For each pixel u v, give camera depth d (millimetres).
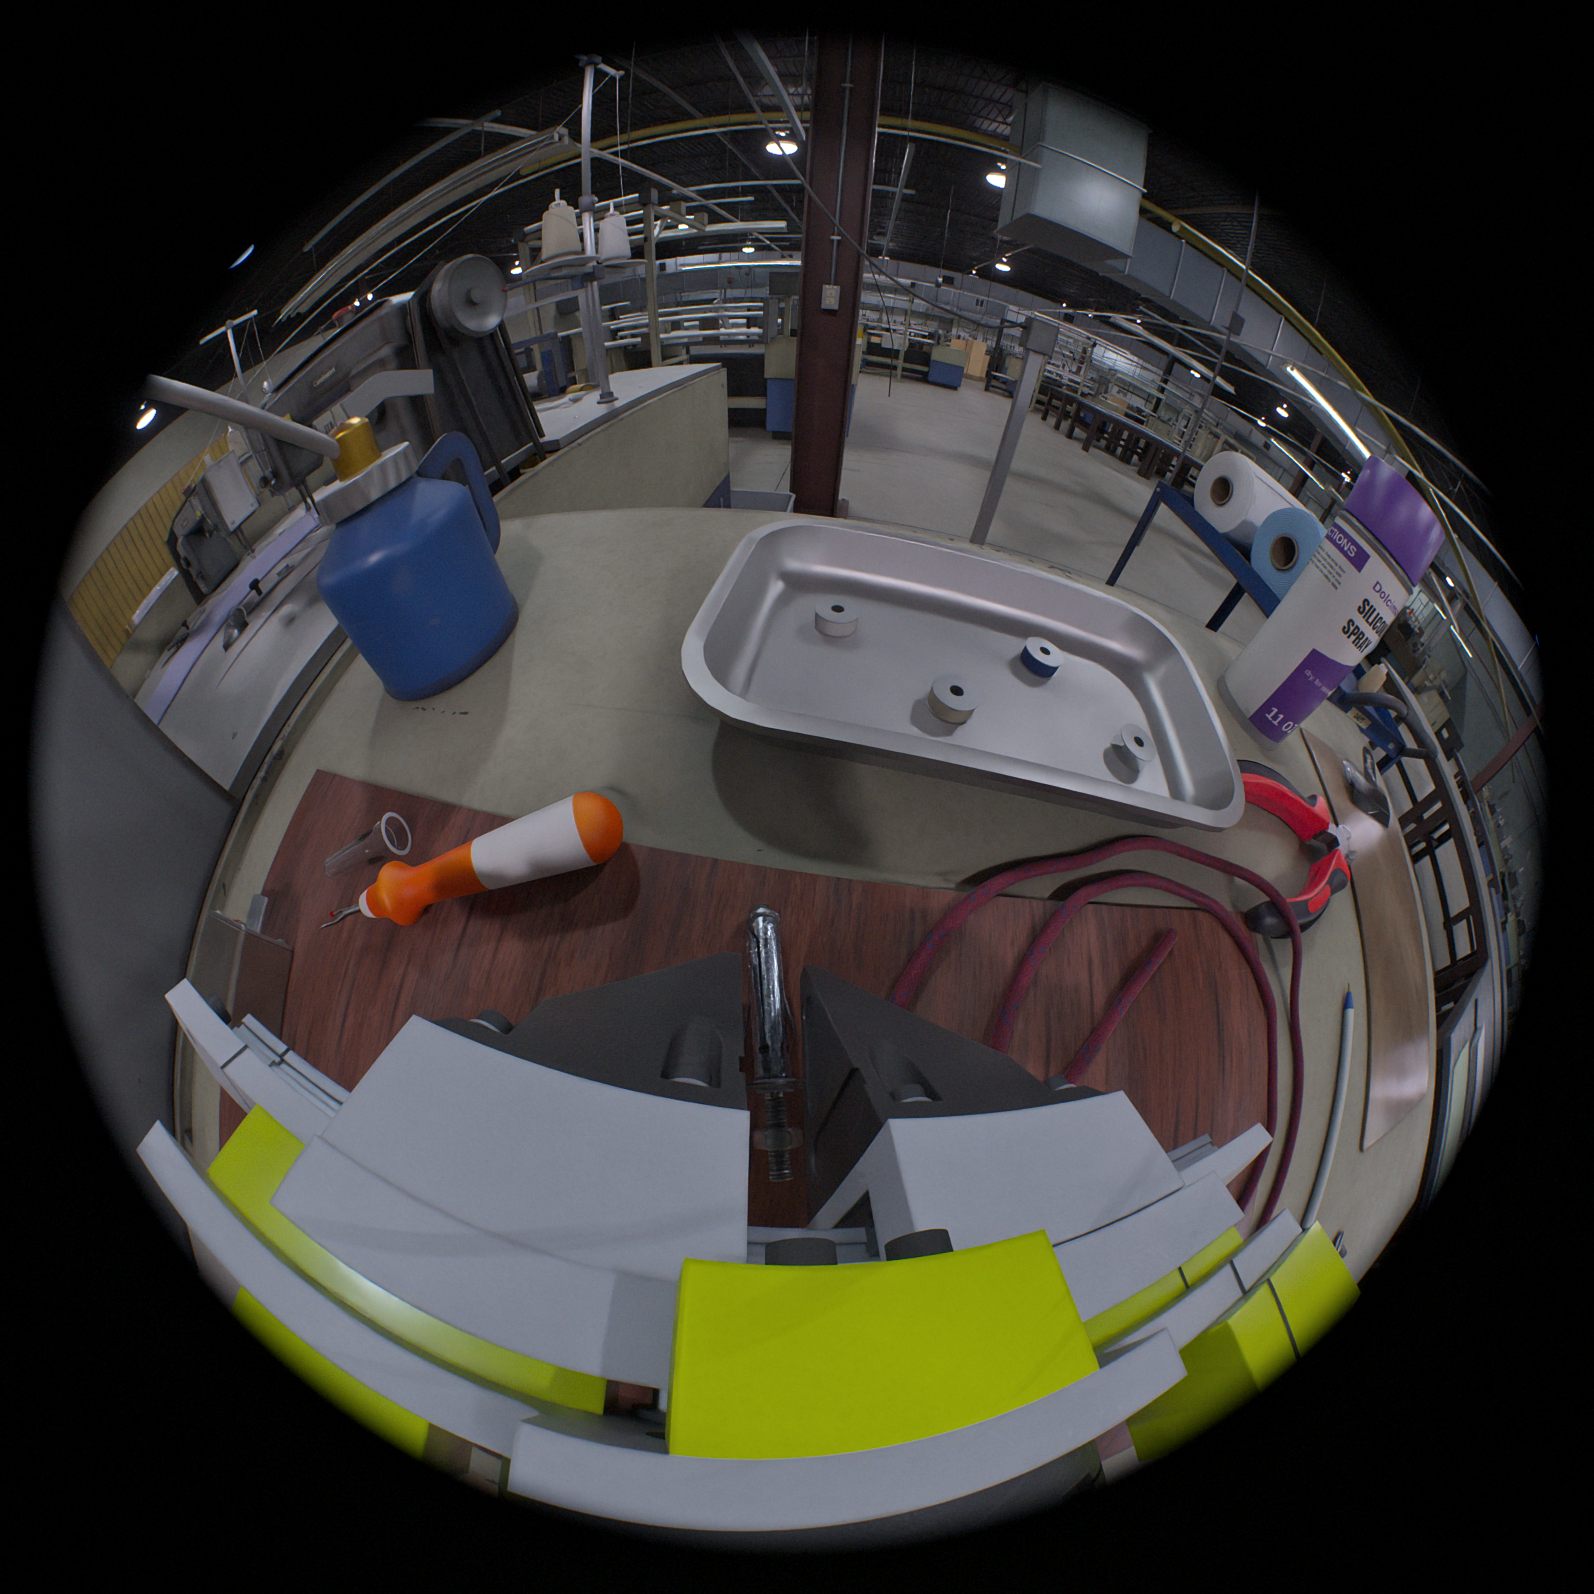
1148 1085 93
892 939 121
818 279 1040
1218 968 111
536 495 391
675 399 637
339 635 214
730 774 151
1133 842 137
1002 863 137
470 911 117
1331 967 105
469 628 161
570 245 233
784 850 137
